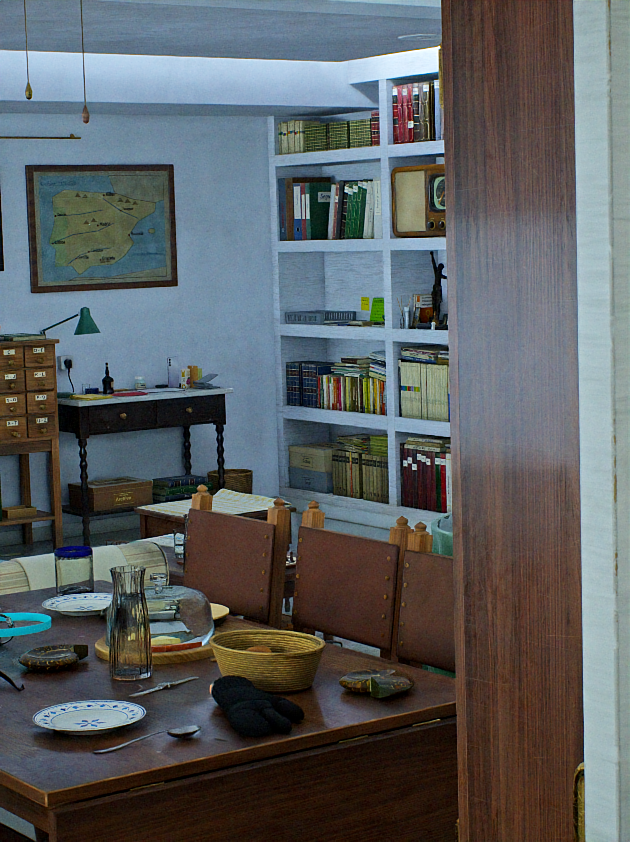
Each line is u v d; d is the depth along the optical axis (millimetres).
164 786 2833
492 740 1890
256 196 10336
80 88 8791
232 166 10230
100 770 2841
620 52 1367
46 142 9558
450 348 1898
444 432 9296
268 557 4118
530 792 1848
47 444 9244
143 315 9963
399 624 3742
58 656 3539
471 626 1902
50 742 3007
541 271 1771
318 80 9590
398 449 9650
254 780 2925
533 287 1782
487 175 1823
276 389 10494
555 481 1780
